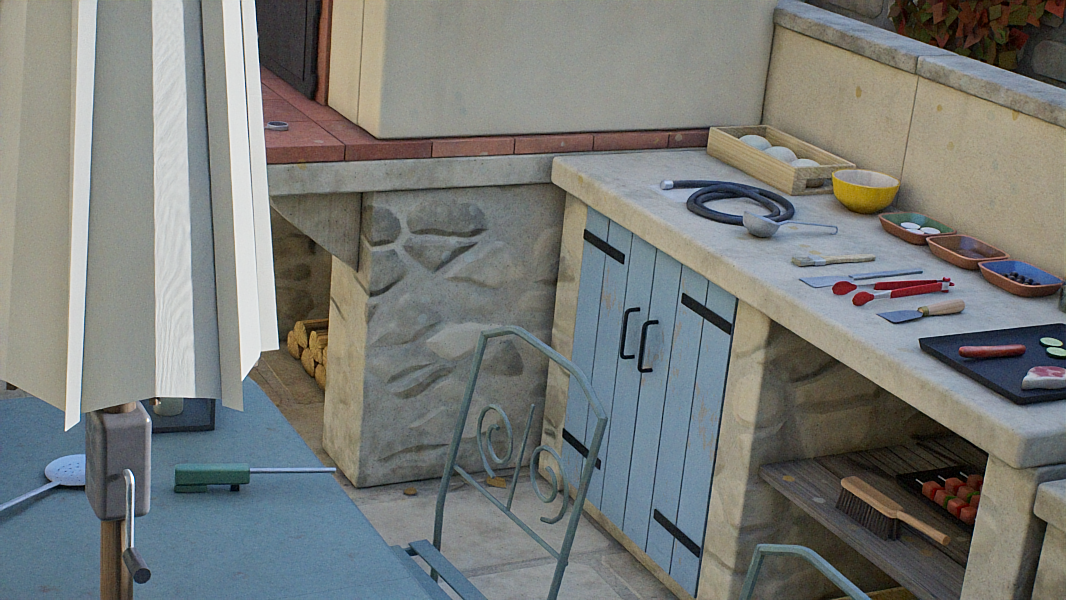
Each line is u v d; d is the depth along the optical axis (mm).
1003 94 3644
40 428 2767
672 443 3849
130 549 2077
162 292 1887
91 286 1862
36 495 2548
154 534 2467
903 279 3486
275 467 2710
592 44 4158
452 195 4127
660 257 3834
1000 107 3677
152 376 1907
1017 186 3649
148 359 1900
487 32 4017
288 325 5196
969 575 2984
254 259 2026
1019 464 2788
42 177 1843
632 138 4284
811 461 3641
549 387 4384
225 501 2584
